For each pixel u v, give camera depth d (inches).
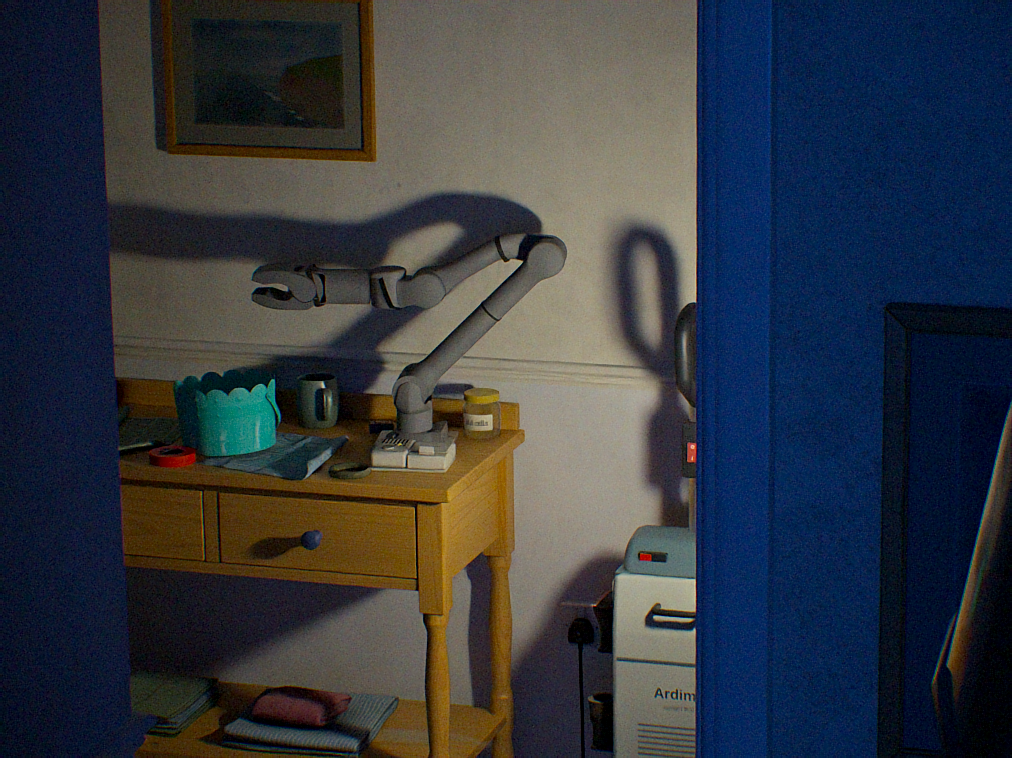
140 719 140.99
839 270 87.92
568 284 212.37
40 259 129.20
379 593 222.76
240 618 226.89
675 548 201.14
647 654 200.84
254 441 207.53
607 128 208.74
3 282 125.97
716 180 87.84
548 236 206.70
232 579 226.30
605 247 210.86
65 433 132.64
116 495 138.24
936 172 86.33
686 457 200.86
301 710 212.97
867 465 89.07
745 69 86.62
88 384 134.63
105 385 136.37
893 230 87.13
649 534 202.82
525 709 221.32
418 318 216.54
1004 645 12.52
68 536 133.56
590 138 209.30
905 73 85.93
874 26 85.88
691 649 199.77
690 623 199.51
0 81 124.55
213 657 228.42
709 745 92.21
